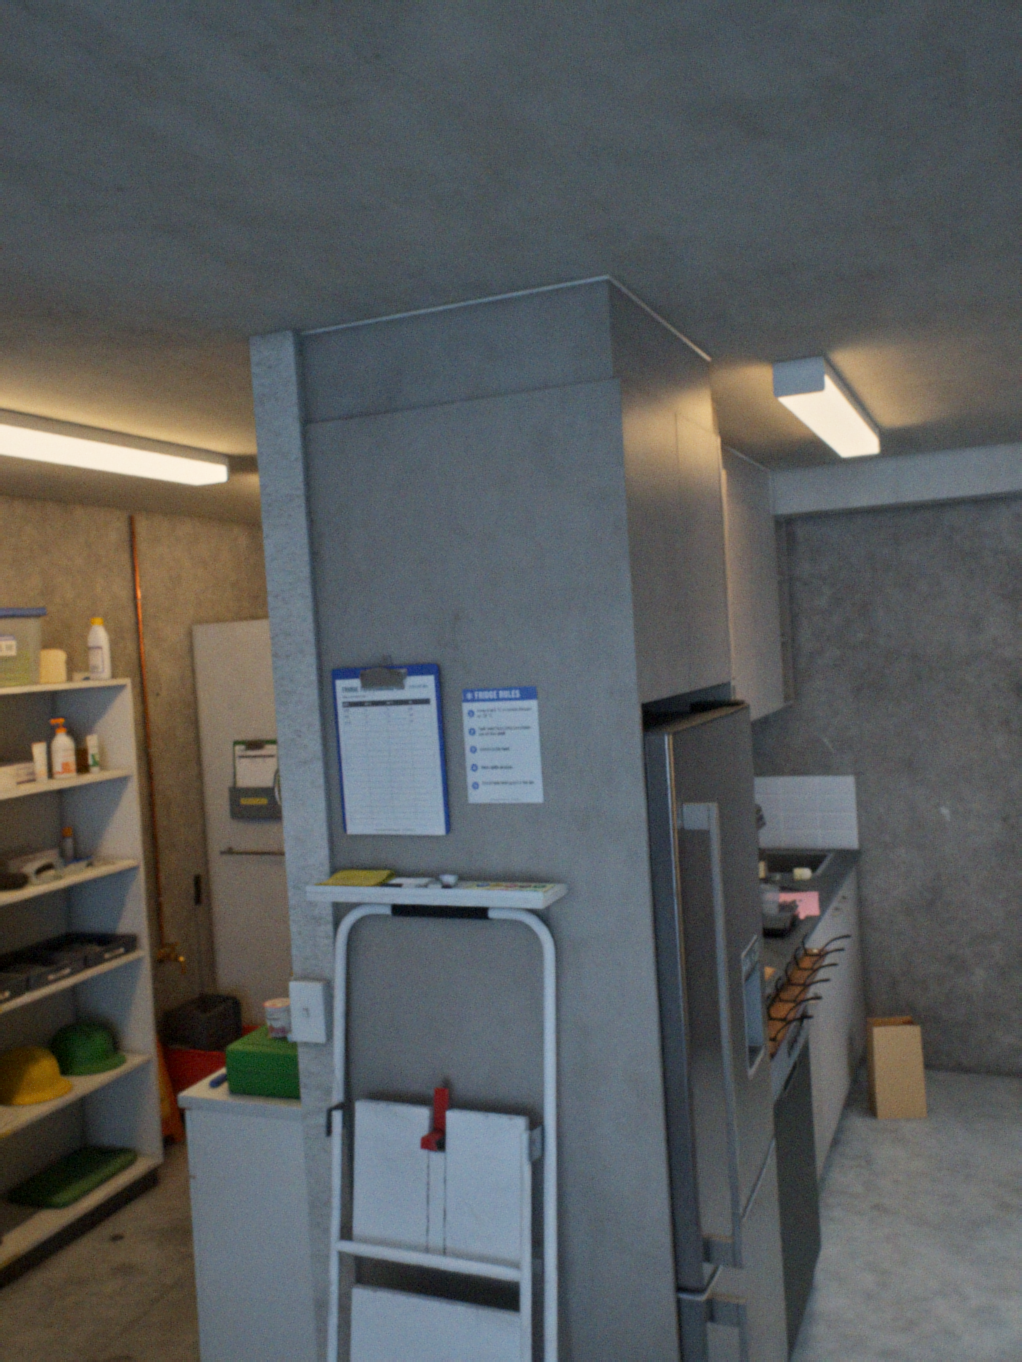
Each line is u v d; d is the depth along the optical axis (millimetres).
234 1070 2586
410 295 2079
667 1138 2091
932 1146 4161
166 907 4826
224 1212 2581
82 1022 4192
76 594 4439
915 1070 4396
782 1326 2664
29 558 4238
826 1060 3988
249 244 1778
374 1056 2290
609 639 2058
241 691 4960
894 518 4790
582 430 2056
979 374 3093
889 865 4873
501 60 1267
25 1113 3729
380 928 2269
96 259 1807
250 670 4937
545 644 2105
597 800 2083
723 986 2081
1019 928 4696
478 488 2138
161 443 3308
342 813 2280
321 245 1800
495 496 2126
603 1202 2121
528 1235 2018
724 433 3756
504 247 1858
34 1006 4159
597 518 2054
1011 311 2466
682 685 2325
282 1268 2529
